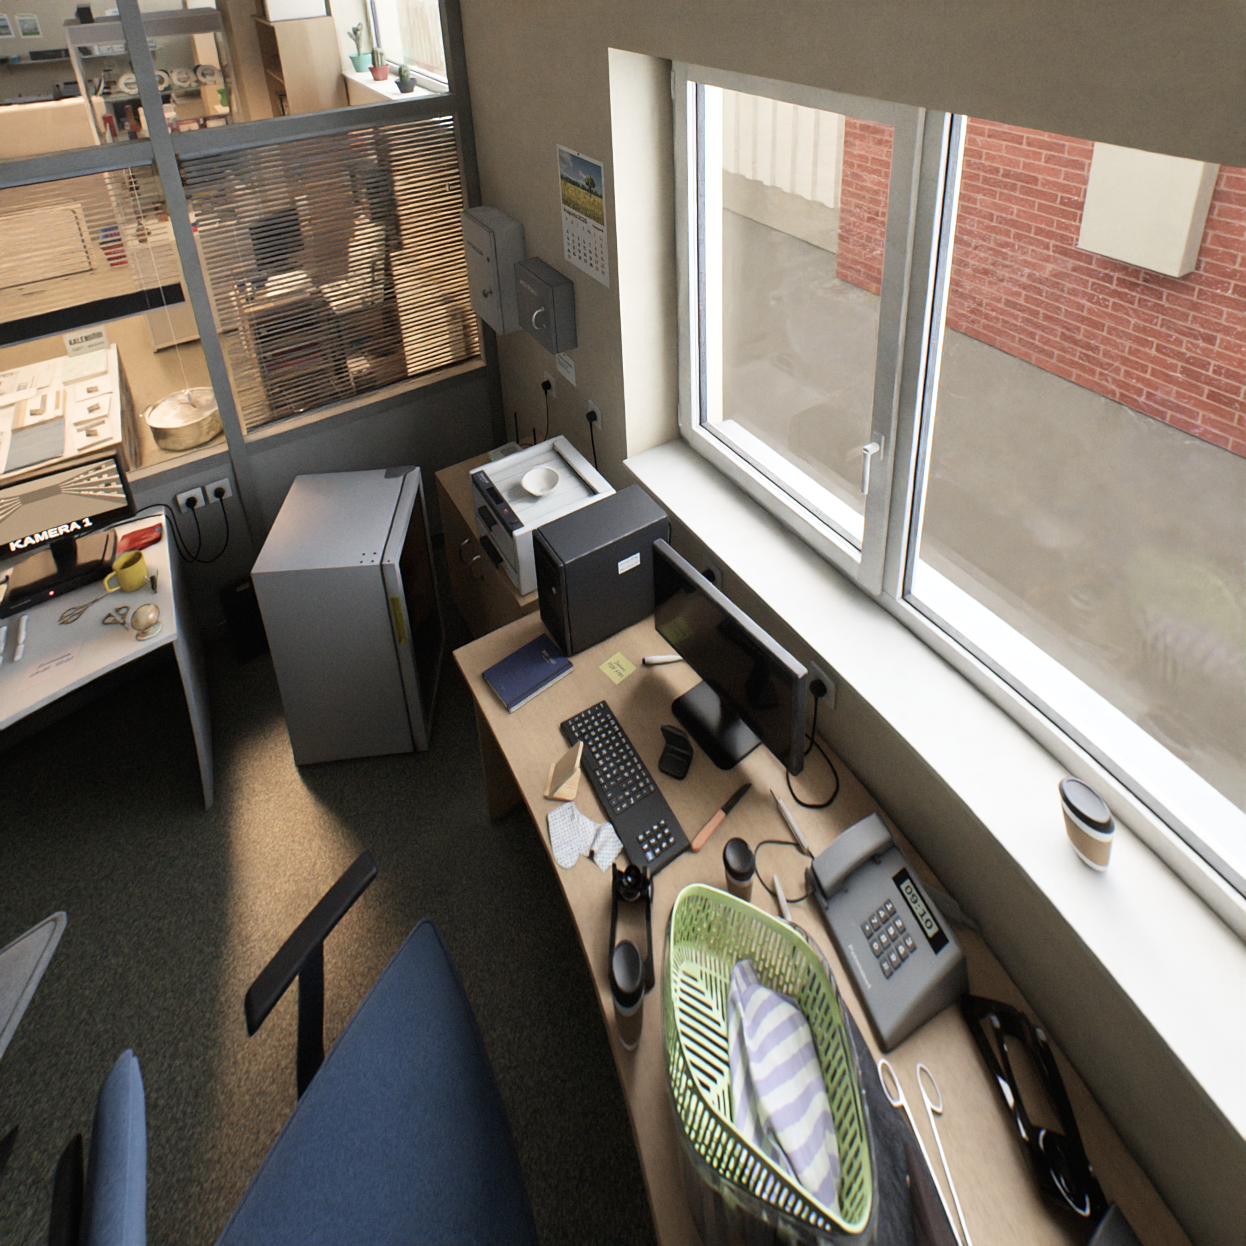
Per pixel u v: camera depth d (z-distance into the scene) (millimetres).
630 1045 1611
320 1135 1833
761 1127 1534
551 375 3141
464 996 1925
